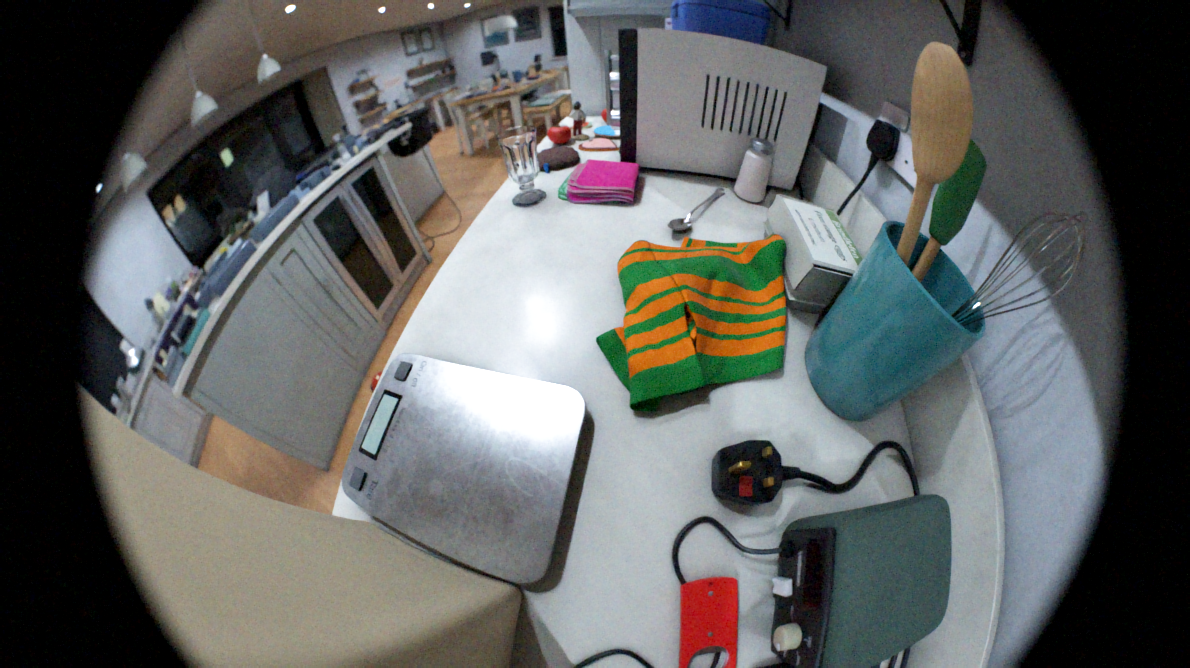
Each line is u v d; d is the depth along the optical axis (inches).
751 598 5.95
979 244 4.64
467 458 8.19
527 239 15.32
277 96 51.52
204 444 35.52
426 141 60.72
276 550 2.08
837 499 7.26
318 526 4.30
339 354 44.64
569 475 7.92
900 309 5.29
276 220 26.20
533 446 8.42
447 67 161.84
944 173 2.65
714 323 10.80
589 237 15.12
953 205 4.39
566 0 16.77
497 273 13.88
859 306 6.92
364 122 112.78
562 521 7.78
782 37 16.18
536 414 9.00
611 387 10.27
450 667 2.58
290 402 32.46
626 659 5.20
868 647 2.31
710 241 14.56
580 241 14.95
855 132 11.45
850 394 7.95
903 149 7.68
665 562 6.95
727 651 4.91
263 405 26.53
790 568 5.48
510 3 120.74
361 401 48.81
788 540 6.00
